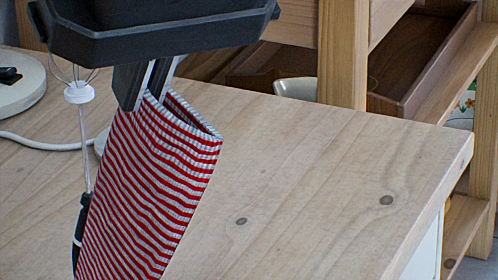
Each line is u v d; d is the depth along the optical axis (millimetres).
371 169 1135
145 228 704
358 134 1192
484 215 2220
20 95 1236
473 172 2230
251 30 633
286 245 1029
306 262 1008
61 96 1272
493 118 2165
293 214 1070
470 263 2299
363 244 1029
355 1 1333
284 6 1382
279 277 990
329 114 1229
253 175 1129
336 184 1113
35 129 1211
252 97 1263
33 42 1539
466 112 2610
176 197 686
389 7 1440
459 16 2071
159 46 614
